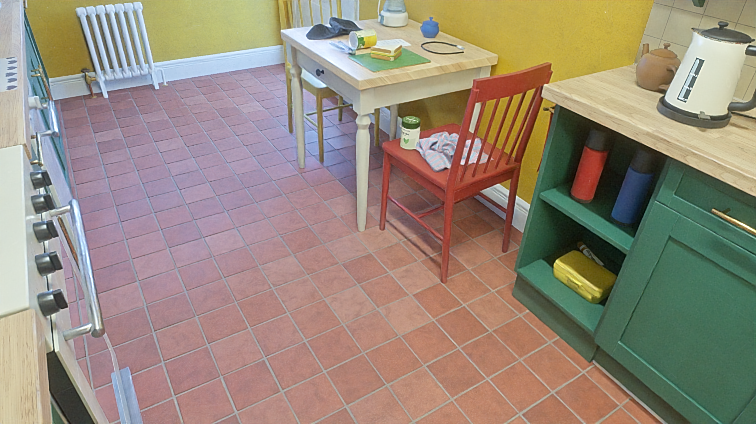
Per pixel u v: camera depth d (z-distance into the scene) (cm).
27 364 58.6
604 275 176.0
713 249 119.3
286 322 184.2
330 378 164.8
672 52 139.2
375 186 266.0
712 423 132.4
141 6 337.0
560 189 170.8
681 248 127.3
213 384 161.0
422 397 160.0
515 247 226.5
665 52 138.8
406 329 183.6
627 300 145.8
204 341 175.4
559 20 186.5
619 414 156.9
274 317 186.2
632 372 151.7
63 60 338.4
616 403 160.2
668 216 127.1
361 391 161.1
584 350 173.6
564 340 181.0
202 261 210.7
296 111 257.3
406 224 238.0
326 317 187.1
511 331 184.5
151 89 368.1
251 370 166.2
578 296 177.2
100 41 333.3
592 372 170.1
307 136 311.5
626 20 164.0
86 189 253.1
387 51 200.3
